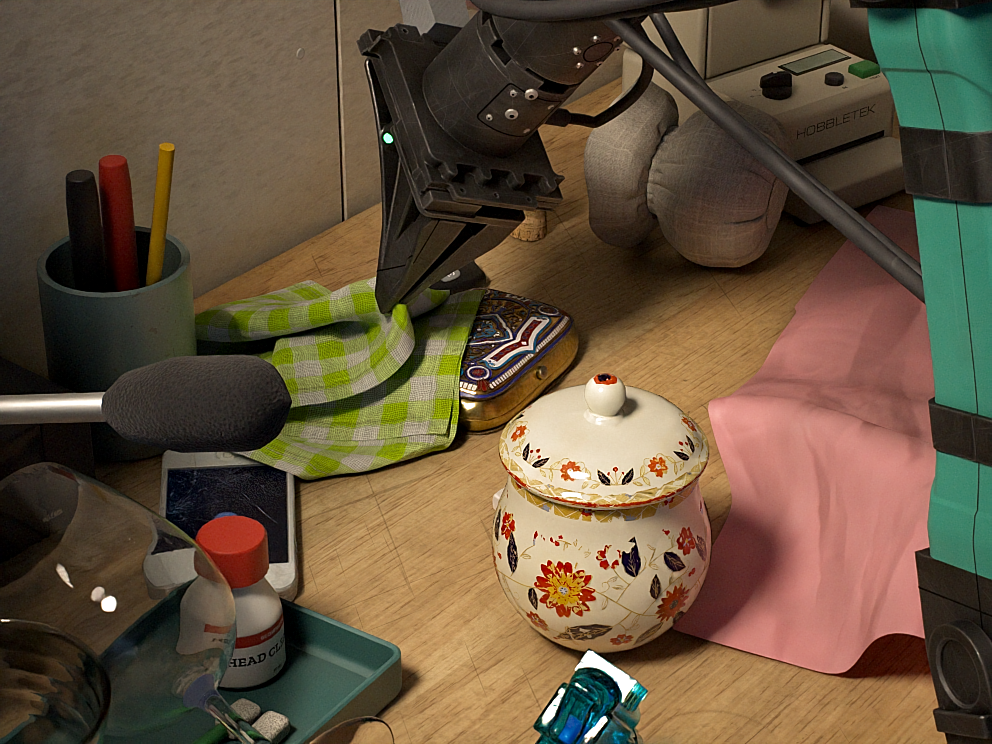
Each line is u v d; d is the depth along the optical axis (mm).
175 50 1247
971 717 830
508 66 1085
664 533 992
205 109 1279
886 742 987
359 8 1350
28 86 1176
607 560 987
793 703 1008
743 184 1279
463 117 1108
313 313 1202
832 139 1400
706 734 991
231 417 613
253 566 985
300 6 1311
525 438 996
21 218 1200
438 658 1035
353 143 1384
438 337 1208
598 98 1533
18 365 1126
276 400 617
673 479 982
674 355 1255
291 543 1092
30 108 1181
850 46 1587
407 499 1140
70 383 1151
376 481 1154
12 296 1213
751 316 1291
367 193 1409
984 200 790
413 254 1138
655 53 973
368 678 988
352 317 1197
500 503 1025
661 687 1018
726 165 1280
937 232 821
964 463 833
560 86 1101
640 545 988
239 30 1279
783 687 1018
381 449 1166
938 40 779
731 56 1412
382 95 1161
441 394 1180
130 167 1249
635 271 1335
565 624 1005
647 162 1308
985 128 784
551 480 979
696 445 999
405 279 1155
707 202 1283
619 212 1316
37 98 1183
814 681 1021
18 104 1174
